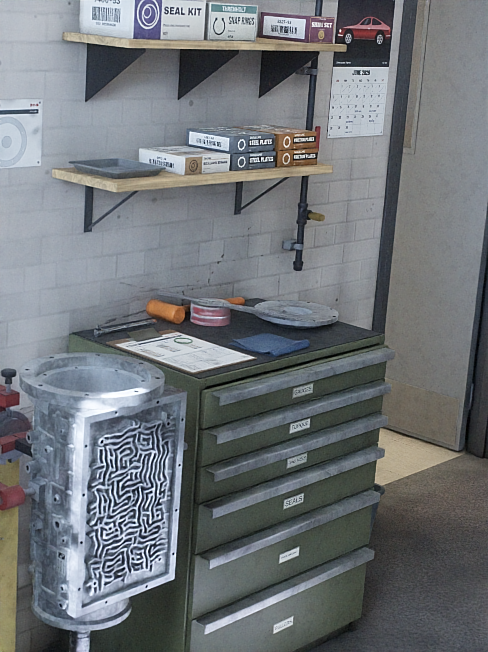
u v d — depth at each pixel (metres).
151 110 3.326
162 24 2.998
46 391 2.439
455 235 5.061
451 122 4.994
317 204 3.916
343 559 3.517
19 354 3.187
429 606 3.885
